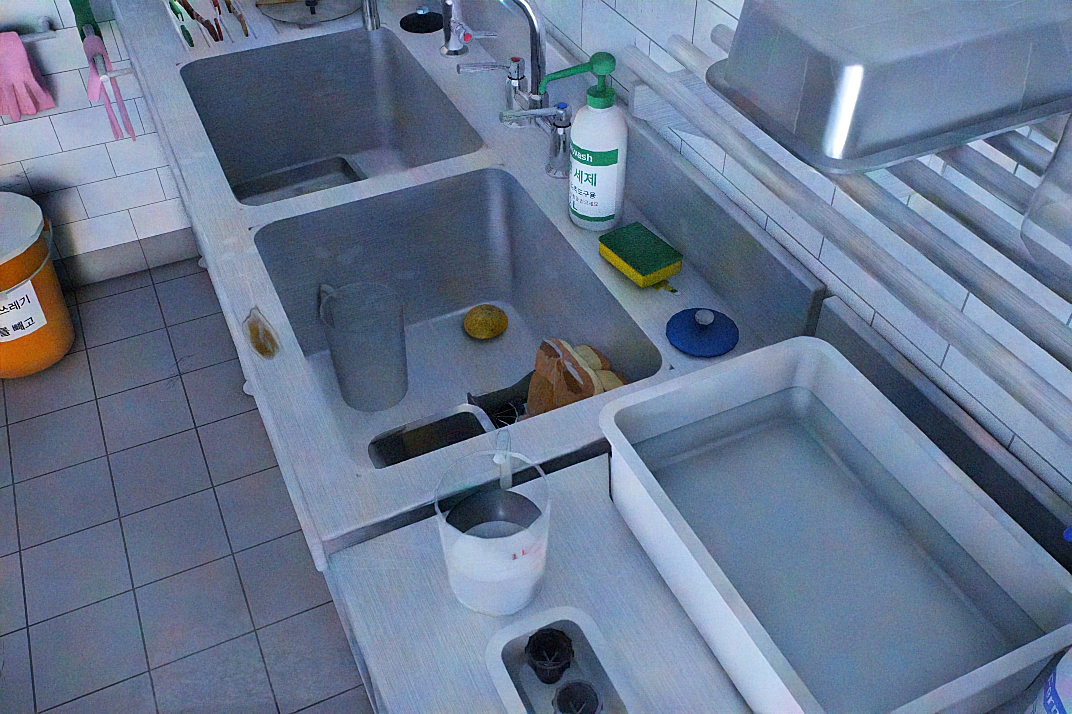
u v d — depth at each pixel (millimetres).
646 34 1335
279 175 1989
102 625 1937
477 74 1794
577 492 1077
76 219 2597
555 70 1592
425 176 1546
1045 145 805
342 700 1815
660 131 1378
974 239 905
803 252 1153
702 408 1046
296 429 1150
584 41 1512
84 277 2710
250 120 1962
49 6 2257
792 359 1063
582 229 1437
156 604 1970
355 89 2017
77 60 2353
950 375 987
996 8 620
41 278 2356
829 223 570
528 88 1719
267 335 1272
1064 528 883
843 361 1035
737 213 1236
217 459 2250
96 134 2481
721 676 915
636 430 1020
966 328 499
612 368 1398
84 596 1986
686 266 1370
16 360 2415
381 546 1027
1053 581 840
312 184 2020
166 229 2723
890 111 598
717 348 1234
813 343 1057
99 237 2655
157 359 2499
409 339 1671
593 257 1388
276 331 1279
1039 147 623
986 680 769
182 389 2419
